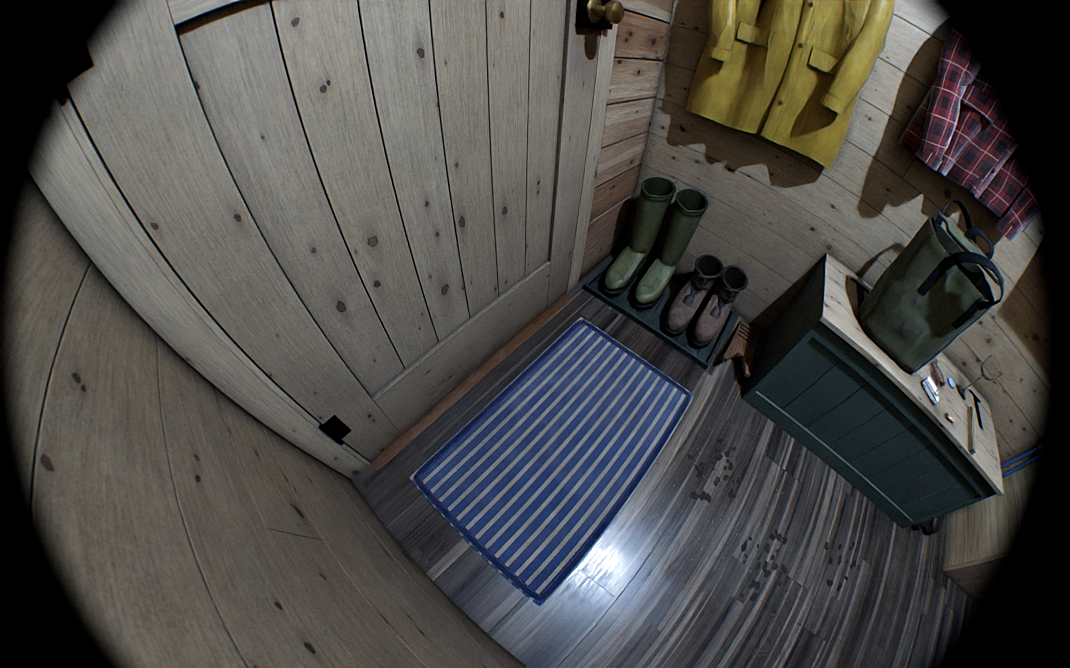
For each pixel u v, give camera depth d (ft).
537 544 2.413
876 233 2.074
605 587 2.200
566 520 2.541
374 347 2.119
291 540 0.984
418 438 2.977
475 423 3.065
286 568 0.801
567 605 2.115
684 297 3.698
